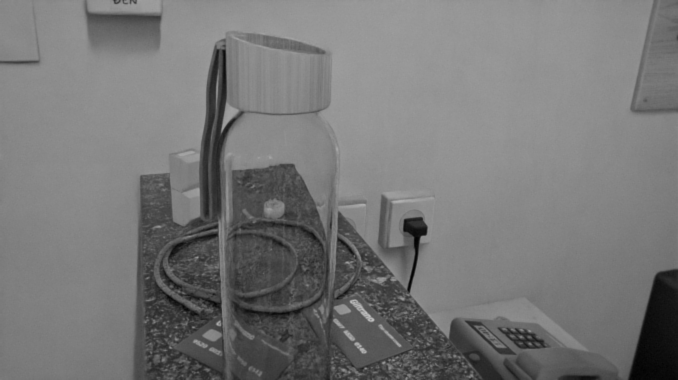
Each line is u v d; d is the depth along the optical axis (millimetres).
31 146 725
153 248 567
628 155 1098
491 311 1054
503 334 892
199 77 770
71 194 762
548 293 1147
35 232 762
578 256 1142
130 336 860
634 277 1224
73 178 756
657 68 1033
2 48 673
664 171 1148
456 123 937
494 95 945
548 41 947
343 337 436
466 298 1074
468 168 976
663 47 1021
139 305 848
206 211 292
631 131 1080
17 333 798
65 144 739
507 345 856
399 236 934
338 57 829
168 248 553
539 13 923
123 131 758
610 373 815
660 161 1134
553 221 1086
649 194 1155
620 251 1181
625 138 1080
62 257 785
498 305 1075
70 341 829
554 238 1102
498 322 934
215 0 744
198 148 801
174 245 568
